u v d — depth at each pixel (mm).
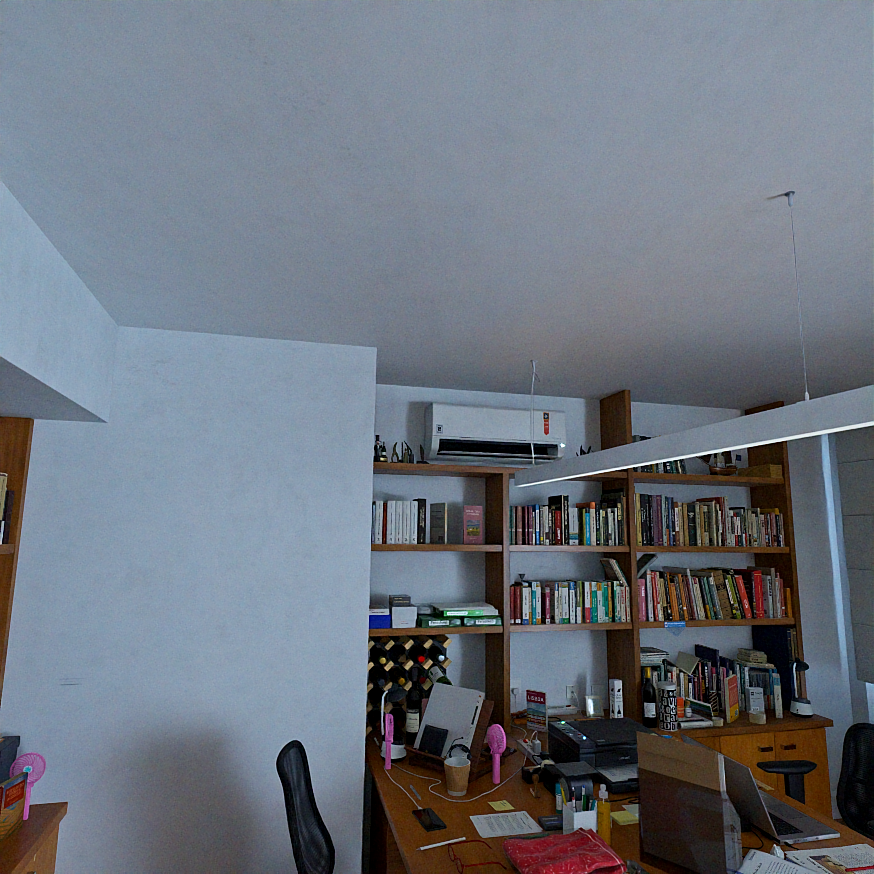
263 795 2445
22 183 1519
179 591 2482
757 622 3582
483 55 1094
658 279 2044
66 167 1449
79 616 2382
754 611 3603
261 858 2410
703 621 3497
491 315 2401
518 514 3333
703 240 1771
